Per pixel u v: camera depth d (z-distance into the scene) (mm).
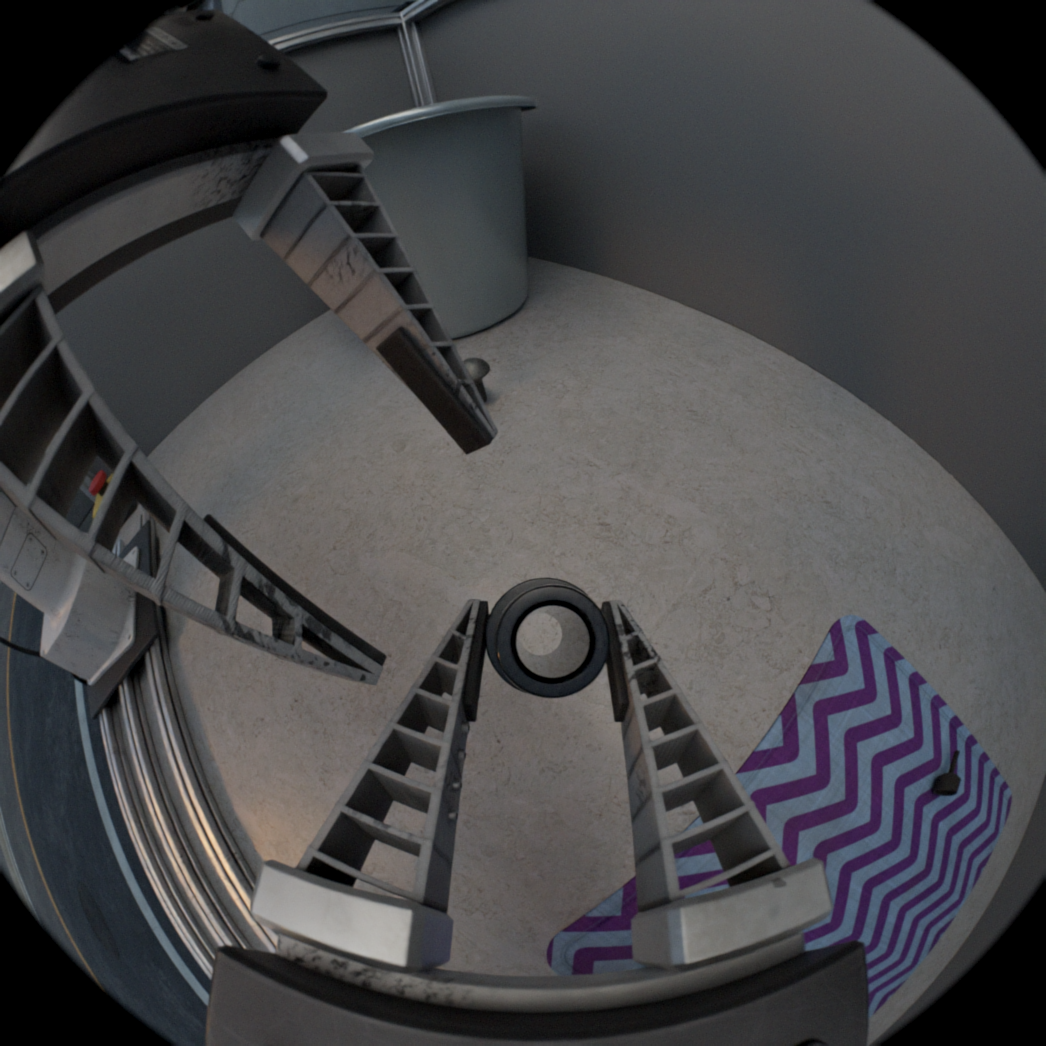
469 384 81
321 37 149
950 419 211
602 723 196
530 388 351
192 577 289
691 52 134
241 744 202
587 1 114
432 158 225
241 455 374
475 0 143
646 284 437
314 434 365
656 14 103
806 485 258
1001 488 176
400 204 258
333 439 354
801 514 245
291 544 291
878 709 158
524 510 278
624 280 459
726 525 250
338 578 268
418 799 56
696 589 230
